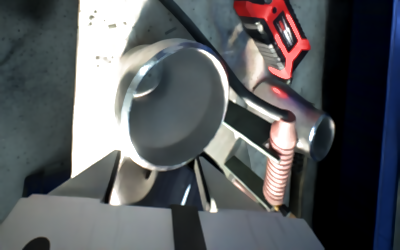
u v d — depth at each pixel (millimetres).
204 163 113
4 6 918
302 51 376
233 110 302
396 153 323
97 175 94
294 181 456
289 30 357
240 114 292
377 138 686
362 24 729
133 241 54
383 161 336
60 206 60
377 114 688
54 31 1019
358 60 735
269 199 265
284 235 61
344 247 751
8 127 947
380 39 688
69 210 60
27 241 51
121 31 258
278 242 59
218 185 98
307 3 465
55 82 1032
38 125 1005
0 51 919
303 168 444
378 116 686
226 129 344
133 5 264
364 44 722
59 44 1032
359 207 719
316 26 489
